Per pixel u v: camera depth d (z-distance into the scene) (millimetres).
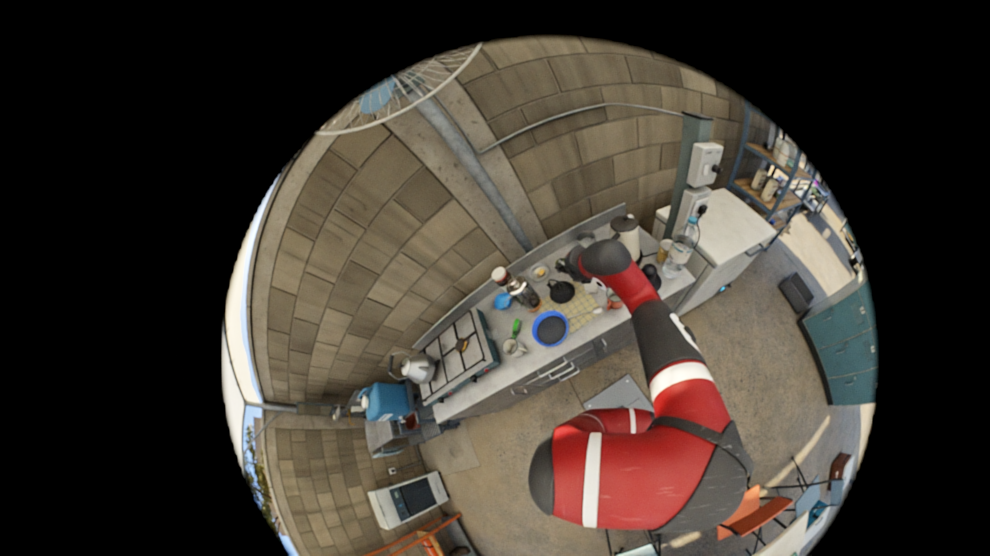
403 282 802
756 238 547
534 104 286
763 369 1031
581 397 1590
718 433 110
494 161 486
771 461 812
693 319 1365
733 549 670
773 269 1048
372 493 1087
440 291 1008
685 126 183
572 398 1615
